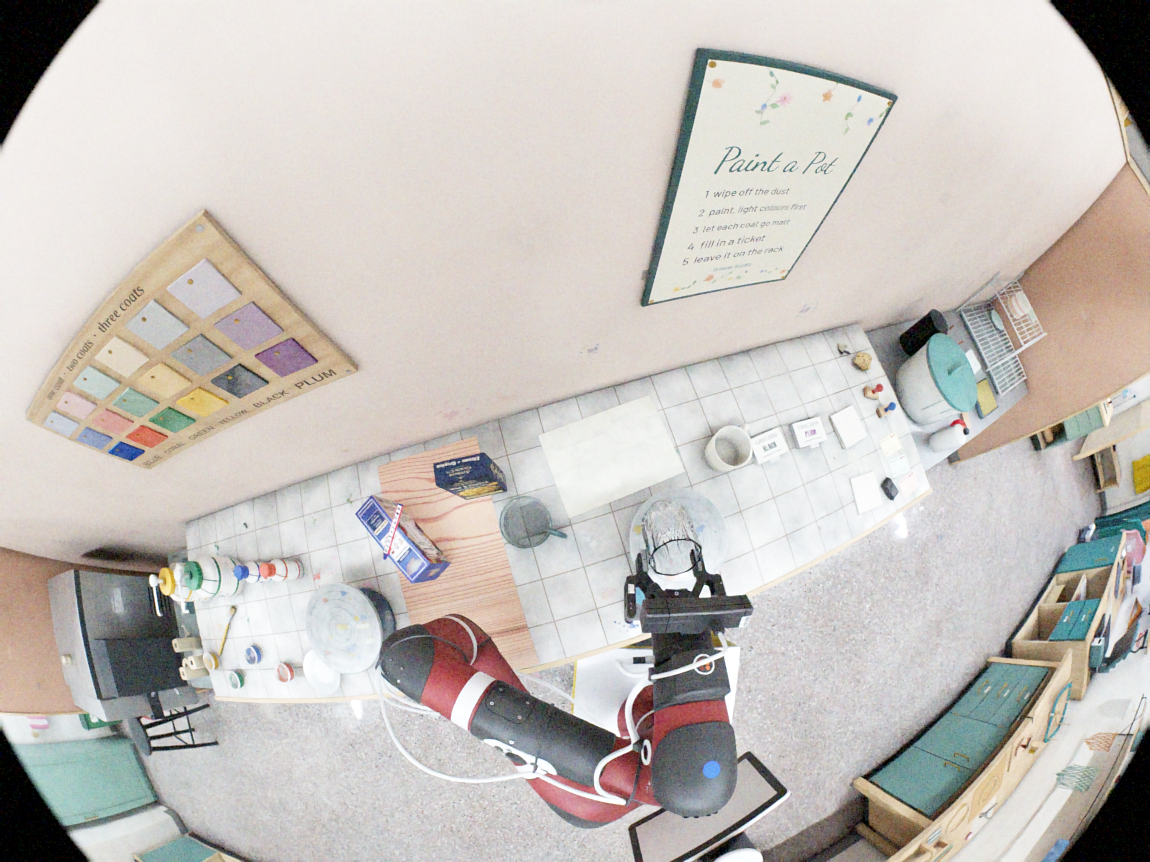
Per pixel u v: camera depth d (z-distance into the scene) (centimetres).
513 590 83.5
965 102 22.1
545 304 57.6
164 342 29.4
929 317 95.5
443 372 66.7
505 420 95.0
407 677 44.4
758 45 22.2
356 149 24.8
